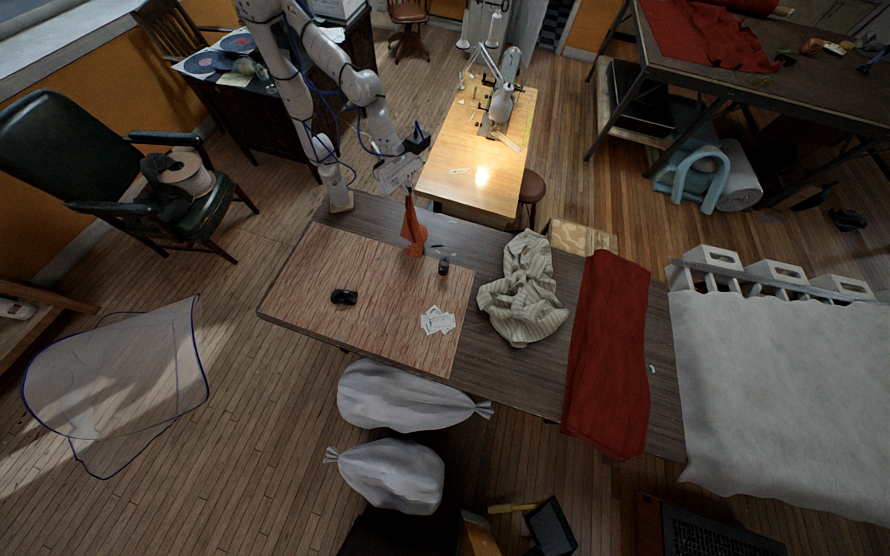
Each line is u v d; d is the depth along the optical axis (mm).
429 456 1179
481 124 1514
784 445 934
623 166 2579
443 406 1273
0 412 1385
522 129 1524
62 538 1188
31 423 1374
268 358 1601
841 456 931
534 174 1779
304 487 1336
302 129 830
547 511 1349
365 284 1060
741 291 1324
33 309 1411
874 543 1360
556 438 1504
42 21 1595
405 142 652
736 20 2111
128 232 1539
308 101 774
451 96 2914
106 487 1280
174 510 1261
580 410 853
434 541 1219
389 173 742
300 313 992
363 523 1162
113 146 1407
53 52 1457
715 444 945
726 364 1060
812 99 1719
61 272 1729
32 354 1522
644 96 2198
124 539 1202
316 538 1252
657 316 1078
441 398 1282
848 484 891
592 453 1480
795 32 2242
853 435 957
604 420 850
